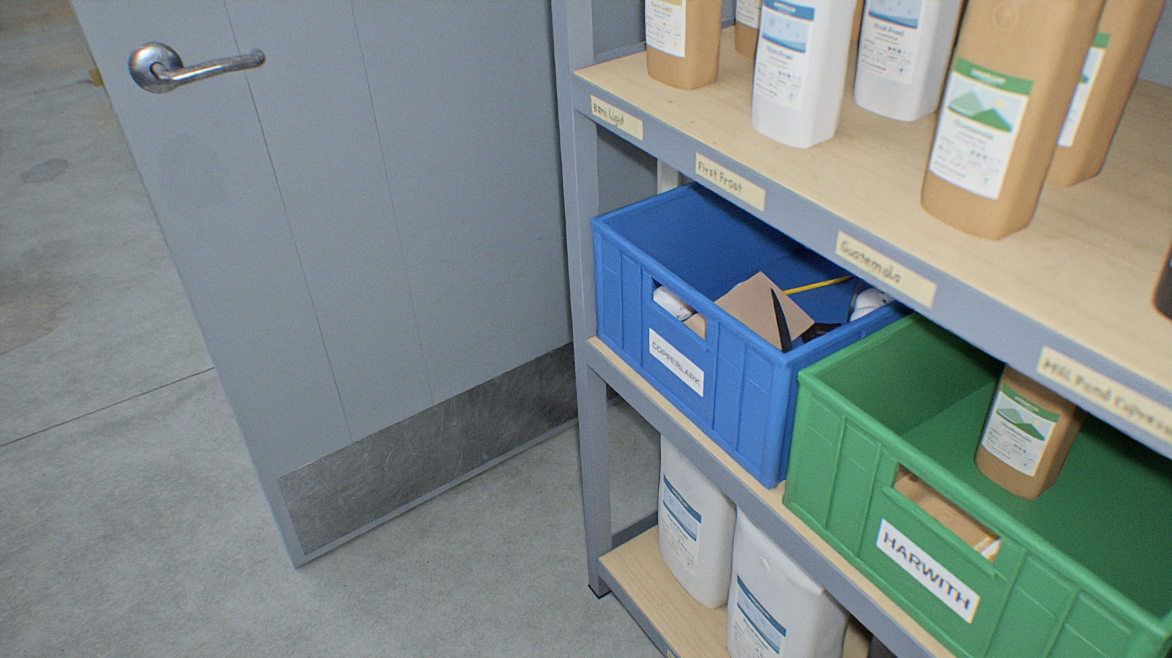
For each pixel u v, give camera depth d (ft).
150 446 6.665
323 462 5.355
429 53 4.463
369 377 5.247
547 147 5.187
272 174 4.292
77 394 7.194
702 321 3.762
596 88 3.254
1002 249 2.255
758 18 3.274
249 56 3.777
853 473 2.880
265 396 4.887
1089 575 2.236
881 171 2.619
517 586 5.501
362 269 4.852
